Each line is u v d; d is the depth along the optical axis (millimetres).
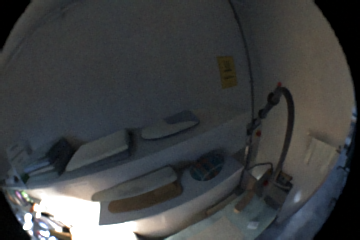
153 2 346
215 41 509
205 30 473
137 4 328
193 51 489
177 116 417
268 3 274
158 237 958
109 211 398
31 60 186
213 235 482
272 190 602
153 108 505
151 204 435
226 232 469
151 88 478
